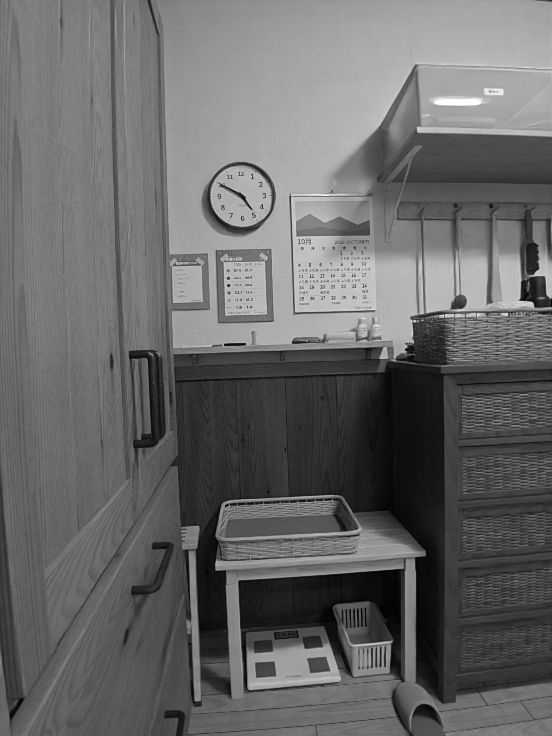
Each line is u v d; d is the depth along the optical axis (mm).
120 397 684
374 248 1701
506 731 1167
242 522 1630
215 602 1705
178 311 1664
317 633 1621
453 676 1283
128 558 665
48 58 441
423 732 1169
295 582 1721
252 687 1370
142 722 681
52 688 387
